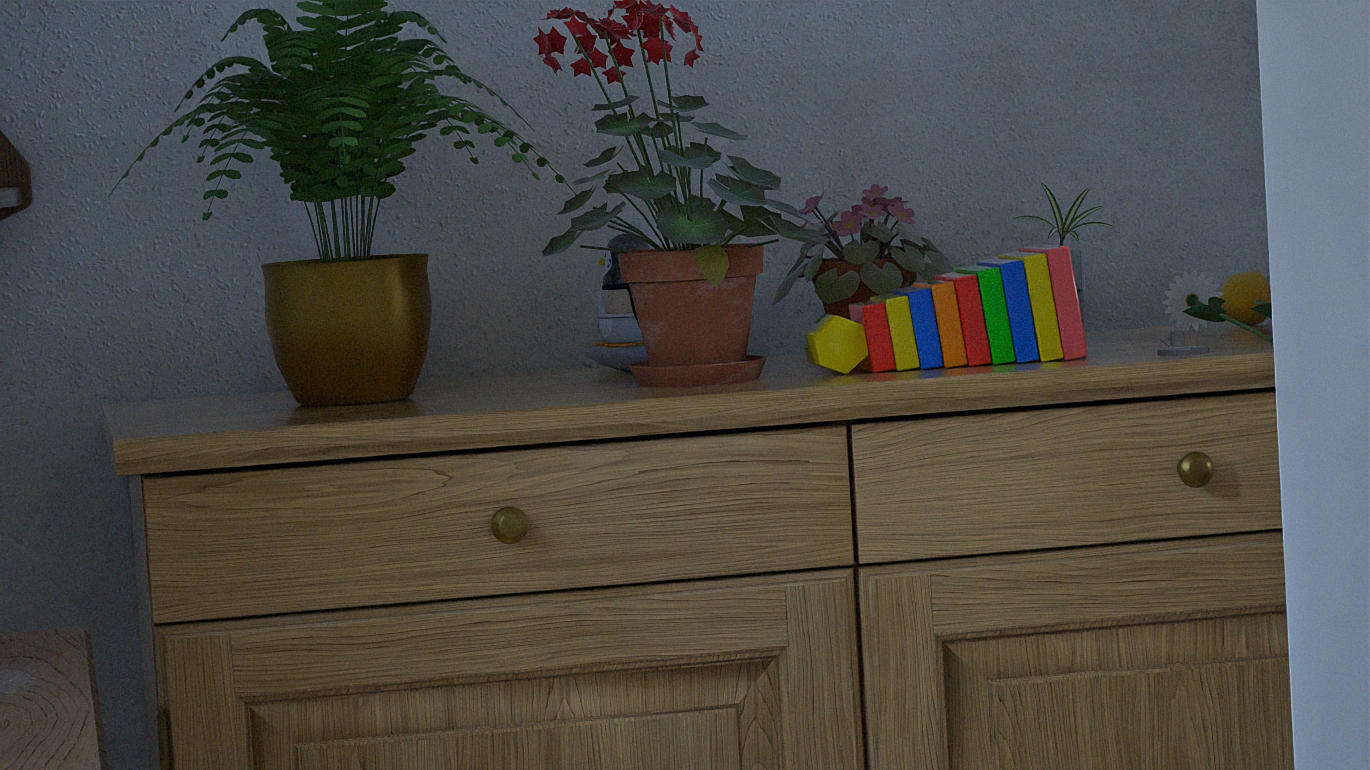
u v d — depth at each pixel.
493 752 2.960
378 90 3.050
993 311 3.102
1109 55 3.516
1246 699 3.082
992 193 3.502
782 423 2.977
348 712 2.943
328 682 2.930
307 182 3.116
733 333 3.089
